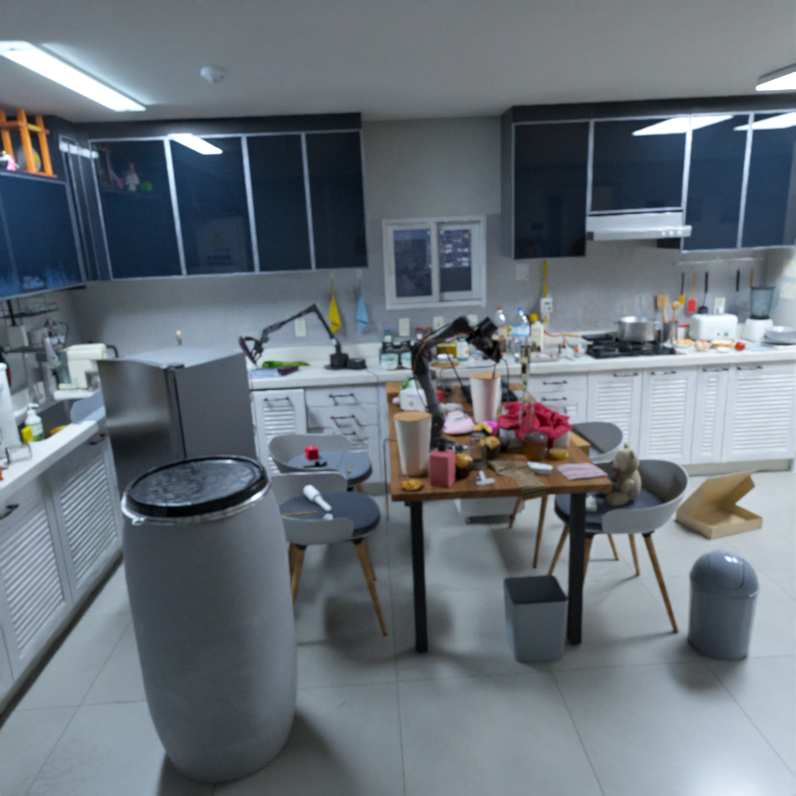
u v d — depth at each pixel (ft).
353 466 10.803
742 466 13.885
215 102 10.831
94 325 14.149
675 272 14.448
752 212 13.084
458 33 7.595
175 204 12.516
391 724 7.316
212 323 14.258
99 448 10.557
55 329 12.935
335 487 9.869
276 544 6.455
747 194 12.986
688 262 14.247
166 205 12.517
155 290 14.014
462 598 9.711
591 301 14.530
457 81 10.097
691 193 12.928
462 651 8.506
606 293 14.498
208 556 5.892
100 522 10.445
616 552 10.565
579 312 14.583
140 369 8.776
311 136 12.314
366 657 8.476
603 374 13.025
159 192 12.449
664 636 8.628
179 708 6.263
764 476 13.681
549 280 14.361
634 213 14.066
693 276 14.343
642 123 12.537
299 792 6.493
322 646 8.743
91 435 10.255
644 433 13.397
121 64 8.273
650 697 7.550
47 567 8.722
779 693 7.531
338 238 12.830
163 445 8.936
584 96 11.837
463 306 14.422
